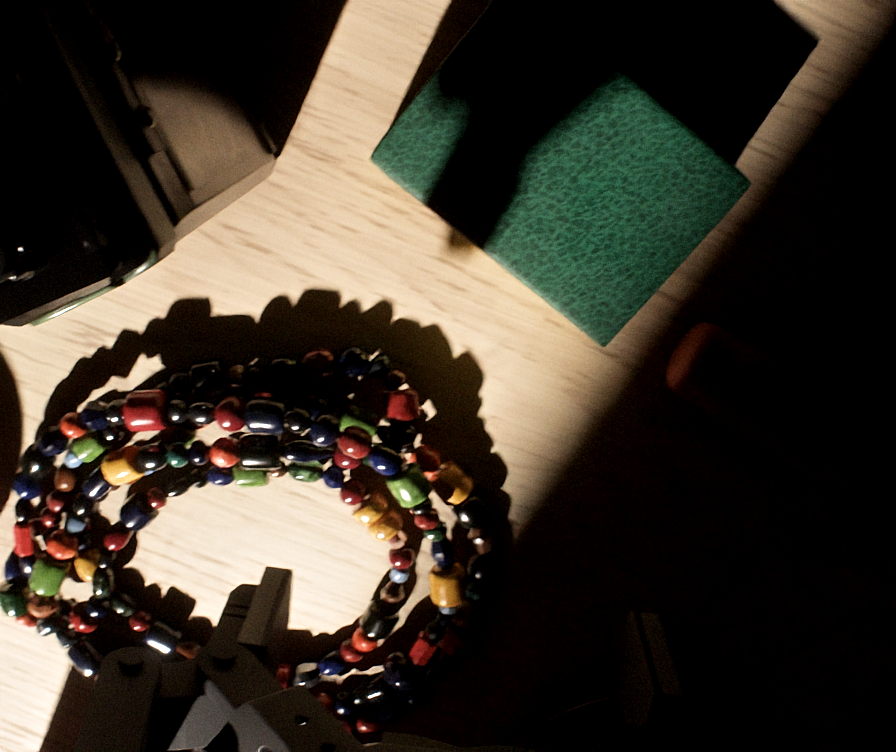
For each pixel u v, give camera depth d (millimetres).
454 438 299
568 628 320
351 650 316
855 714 330
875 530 307
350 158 272
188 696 201
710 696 328
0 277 142
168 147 182
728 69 262
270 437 285
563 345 289
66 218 153
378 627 309
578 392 293
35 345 291
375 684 314
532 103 244
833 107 265
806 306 284
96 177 155
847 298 283
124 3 189
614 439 298
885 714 330
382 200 276
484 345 289
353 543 311
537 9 236
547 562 312
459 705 331
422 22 260
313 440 278
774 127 267
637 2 257
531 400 294
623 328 287
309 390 291
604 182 250
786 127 267
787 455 277
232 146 223
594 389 293
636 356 289
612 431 297
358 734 336
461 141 247
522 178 250
